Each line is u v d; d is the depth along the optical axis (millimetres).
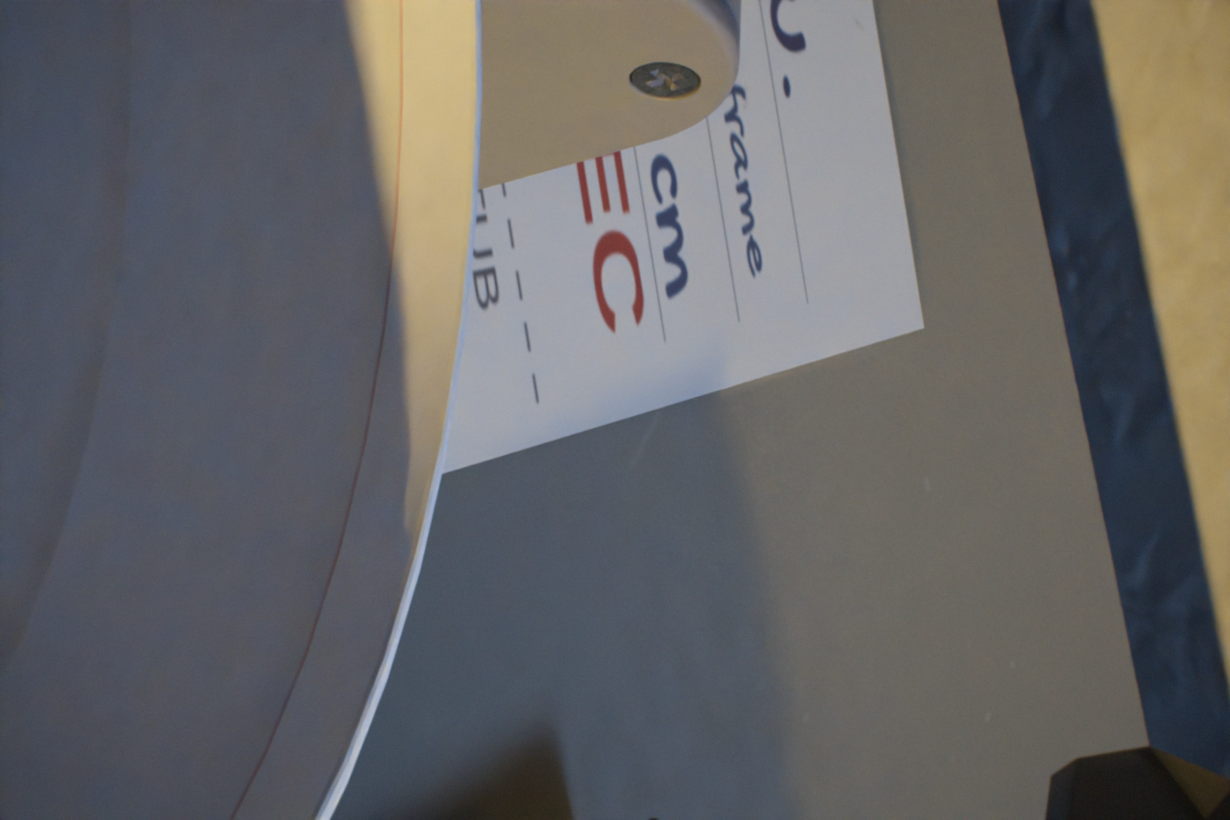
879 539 383
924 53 409
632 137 243
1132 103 486
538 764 318
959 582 399
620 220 342
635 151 346
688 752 342
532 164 248
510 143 245
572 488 329
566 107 240
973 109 419
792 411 369
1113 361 496
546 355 327
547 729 320
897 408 391
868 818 372
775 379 367
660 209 349
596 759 327
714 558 351
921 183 404
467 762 308
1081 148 491
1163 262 489
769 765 355
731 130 364
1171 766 75
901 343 394
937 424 399
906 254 396
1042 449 424
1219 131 480
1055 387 429
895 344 392
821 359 376
